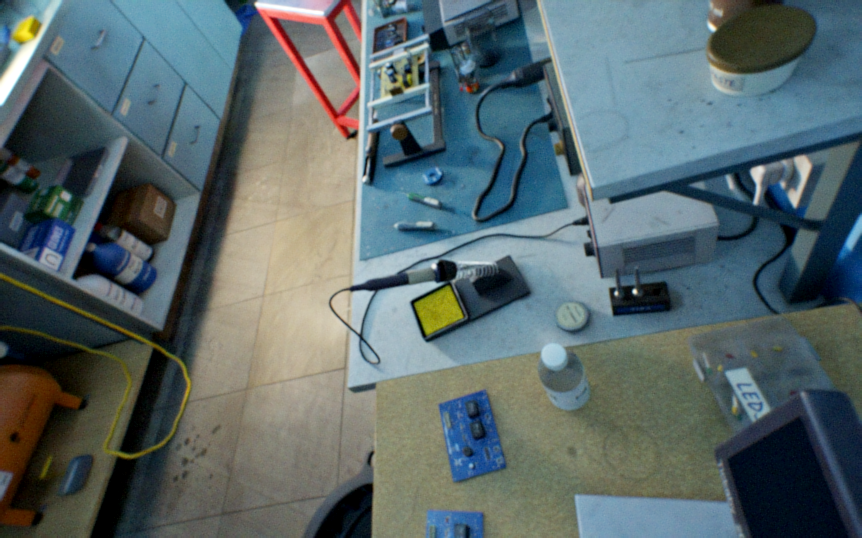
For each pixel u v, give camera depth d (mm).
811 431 241
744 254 766
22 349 2187
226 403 1938
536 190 954
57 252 1877
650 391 634
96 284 2050
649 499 568
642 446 607
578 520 580
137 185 2465
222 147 2869
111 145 2223
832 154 521
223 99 2893
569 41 605
